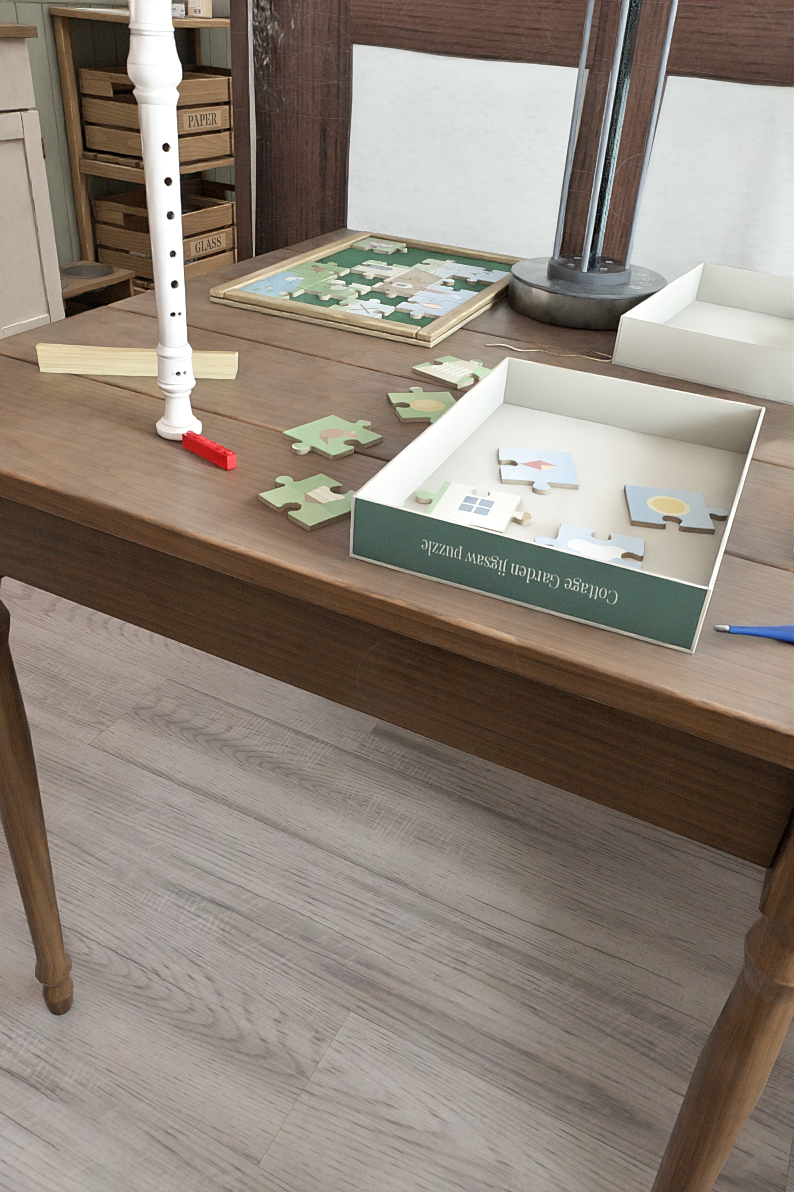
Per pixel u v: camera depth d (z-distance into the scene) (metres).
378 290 0.969
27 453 0.610
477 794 1.395
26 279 2.642
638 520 0.573
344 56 1.178
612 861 1.303
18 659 1.596
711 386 0.805
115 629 1.686
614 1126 0.998
